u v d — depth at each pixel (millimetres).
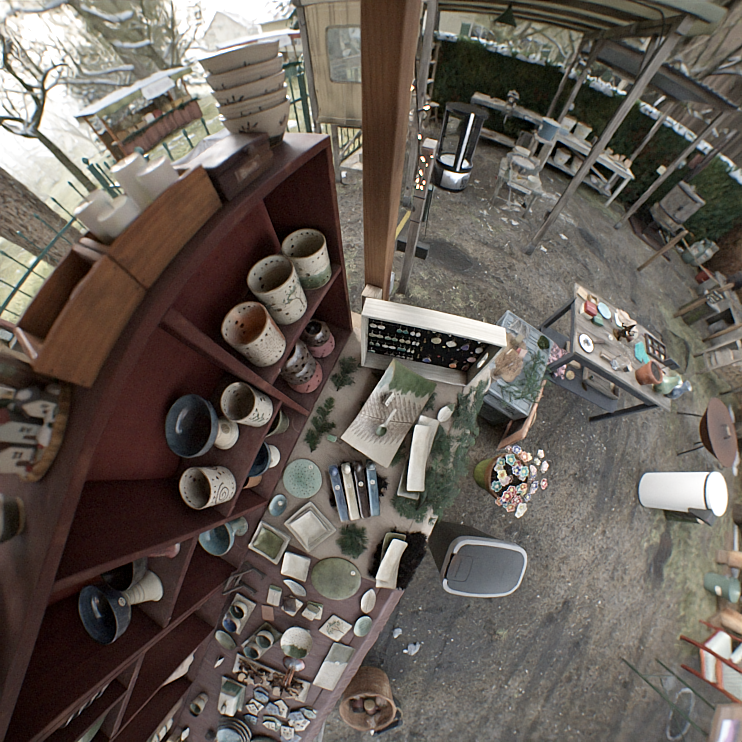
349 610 684
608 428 1703
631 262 2464
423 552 755
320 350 903
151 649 378
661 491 1248
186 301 443
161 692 393
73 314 131
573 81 1900
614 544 1359
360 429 874
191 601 436
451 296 2071
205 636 540
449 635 1209
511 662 1081
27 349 114
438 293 2077
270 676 550
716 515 796
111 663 180
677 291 2385
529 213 2574
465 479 1603
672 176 2100
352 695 851
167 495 445
